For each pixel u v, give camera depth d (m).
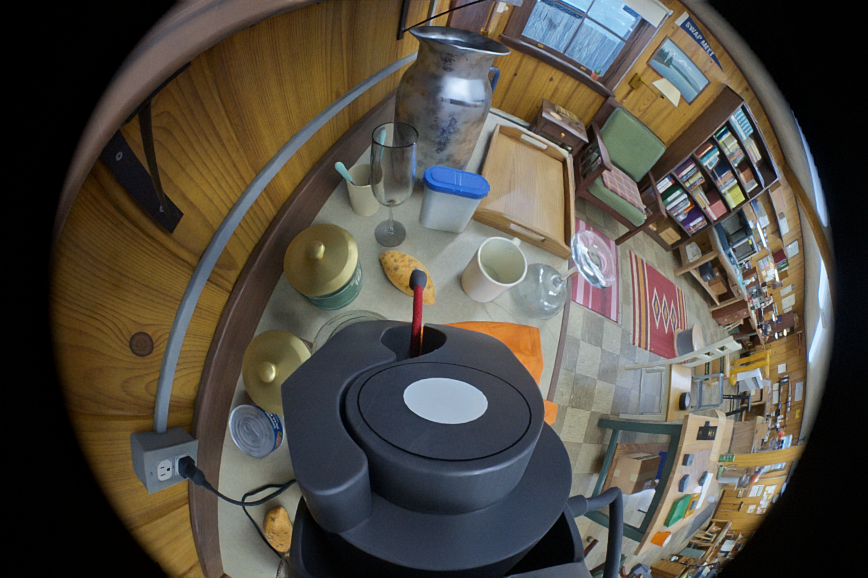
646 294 1.780
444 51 0.212
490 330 0.406
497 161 0.536
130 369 0.085
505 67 1.425
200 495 0.149
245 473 0.241
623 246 1.891
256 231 0.279
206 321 0.219
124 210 0.061
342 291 0.313
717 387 1.807
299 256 0.288
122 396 0.065
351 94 0.312
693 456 0.544
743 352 2.495
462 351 0.078
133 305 0.093
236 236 0.240
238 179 0.202
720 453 0.640
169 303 0.147
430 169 0.335
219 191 0.180
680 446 0.604
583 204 1.920
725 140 0.706
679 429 0.692
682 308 1.915
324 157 0.355
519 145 0.583
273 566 0.165
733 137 0.596
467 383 0.057
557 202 0.536
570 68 1.168
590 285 1.627
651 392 1.485
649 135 1.206
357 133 0.401
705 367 1.575
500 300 0.430
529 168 0.555
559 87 1.418
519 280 0.339
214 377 0.228
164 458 0.092
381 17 0.227
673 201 1.569
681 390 1.023
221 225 0.201
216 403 0.233
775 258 0.931
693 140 0.971
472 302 0.418
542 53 1.143
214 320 0.236
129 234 0.074
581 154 1.631
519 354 0.376
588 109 1.487
